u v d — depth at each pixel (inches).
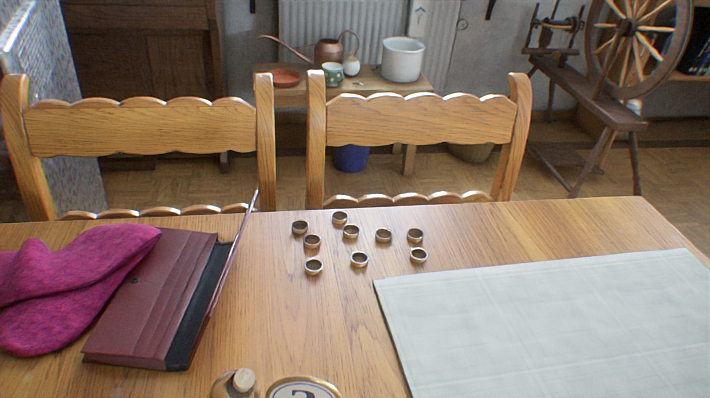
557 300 23.17
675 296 23.96
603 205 30.37
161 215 33.85
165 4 65.68
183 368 18.70
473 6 92.90
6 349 18.73
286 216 27.17
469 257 25.53
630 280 24.67
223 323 20.92
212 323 20.88
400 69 77.31
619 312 22.82
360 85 76.58
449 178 87.54
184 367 18.73
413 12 85.50
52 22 46.38
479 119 34.74
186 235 24.17
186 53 74.34
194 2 66.16
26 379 18.10
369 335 20.99
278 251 24.83
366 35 88.21
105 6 64.54
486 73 101.34
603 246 27.07
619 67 95.99
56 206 38.74
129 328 19.47
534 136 103.35
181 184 80.07
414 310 22.03
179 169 83.55
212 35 71.96
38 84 38.33
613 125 75.35
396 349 20.27
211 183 80.92
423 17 86.30
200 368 19.08
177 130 30.88
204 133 31.28
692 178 94.06
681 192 89.57
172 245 23.55
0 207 37.30
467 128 34.88
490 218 28.41
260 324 21.03
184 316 20.91
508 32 97.05
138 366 18.78
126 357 18.83
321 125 32.88
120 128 30.16
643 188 89.70
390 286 23.15
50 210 32.34
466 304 22.56
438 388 18.90
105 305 21.21
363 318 21.72
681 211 84.48
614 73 97.42
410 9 85.44
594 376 19.84
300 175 84.79
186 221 26.19
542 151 91.16
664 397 19.25
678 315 22.93
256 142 32.23
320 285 23.14
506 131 35.51
